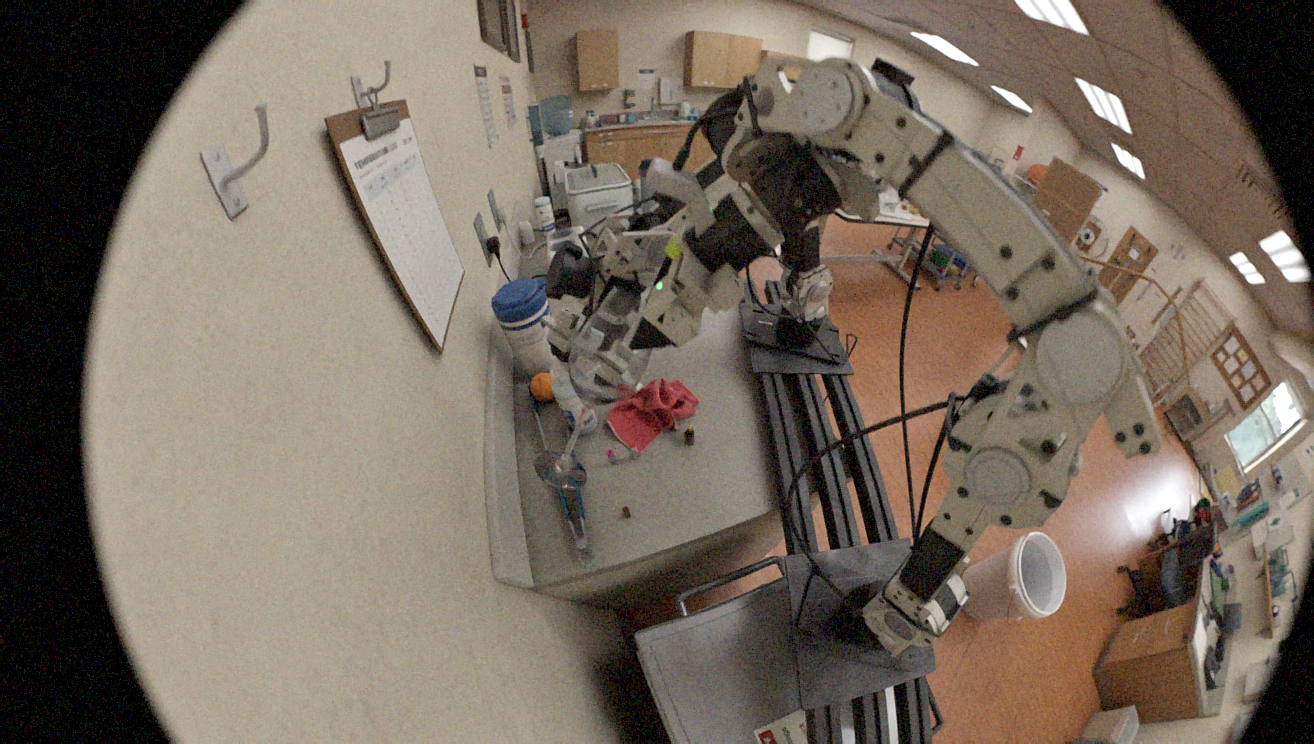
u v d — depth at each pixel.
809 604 0.410
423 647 0.182
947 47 2.022
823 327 0.738
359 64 0.107
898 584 0.261
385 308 0.249
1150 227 1.870
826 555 0.460
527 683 0.318
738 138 0.199
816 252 0.499
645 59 2.609
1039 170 2.525
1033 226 0.083
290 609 0.078
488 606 0.320
